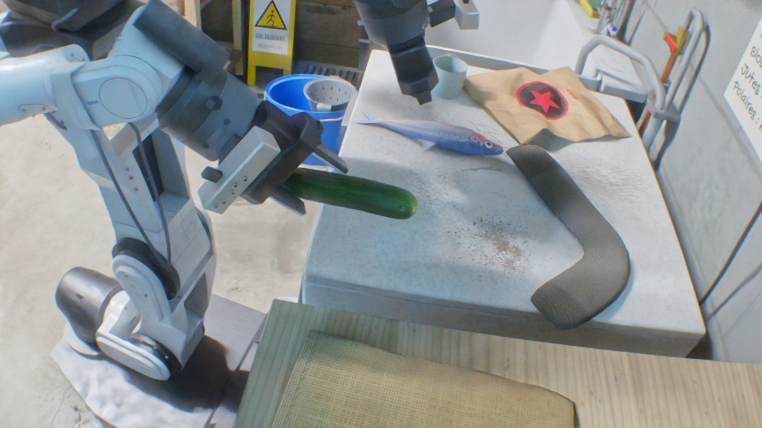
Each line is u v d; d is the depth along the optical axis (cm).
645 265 71.6
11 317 144.0
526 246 71.9
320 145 60.4
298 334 54.9
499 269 68.4
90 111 45.9
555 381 53.7
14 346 137.1
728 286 70.0
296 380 49.4
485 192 79.1
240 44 243.8
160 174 86.9
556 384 53.4
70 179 191.3
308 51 248.3
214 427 110.7
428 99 79.2
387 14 63.8
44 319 145.9
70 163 197.9
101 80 43.3
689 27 88.5
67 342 124.0
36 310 147.6
